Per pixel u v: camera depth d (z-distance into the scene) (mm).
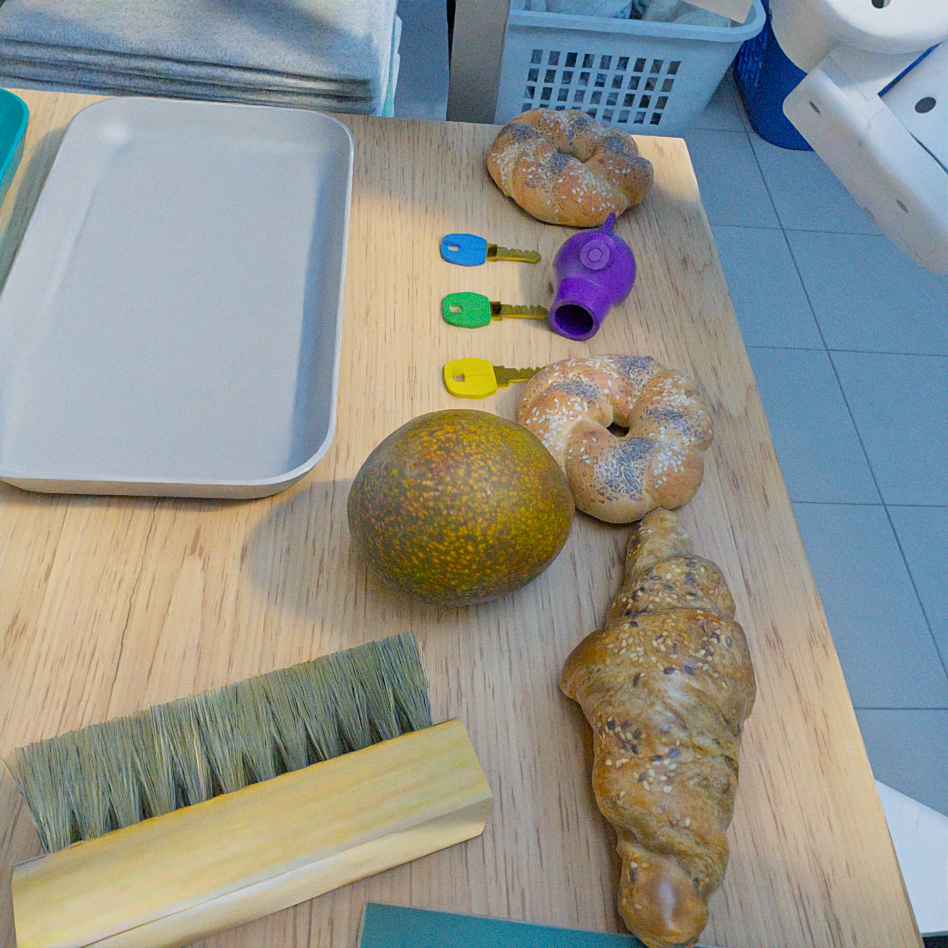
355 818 275
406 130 558
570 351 460
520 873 308
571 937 289
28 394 402
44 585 352
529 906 302
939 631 1311
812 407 1552
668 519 370
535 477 326
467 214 516
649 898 280
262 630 351
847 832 329
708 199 1876
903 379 1617
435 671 349
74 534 367
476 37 562
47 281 439
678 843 285
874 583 1349
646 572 346
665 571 342
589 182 503
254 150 523
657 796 290
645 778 293
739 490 418
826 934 307
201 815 270
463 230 507
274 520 381
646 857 286
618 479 381
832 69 368
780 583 390
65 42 632
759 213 1867
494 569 321
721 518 407
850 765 344
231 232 481
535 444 342
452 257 488
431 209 515
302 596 361
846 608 1317
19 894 252
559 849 314
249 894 265
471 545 312
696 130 2025
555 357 456
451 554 313
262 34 656
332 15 681
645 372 422
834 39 372
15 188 488
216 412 408
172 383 415
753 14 1817
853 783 340
